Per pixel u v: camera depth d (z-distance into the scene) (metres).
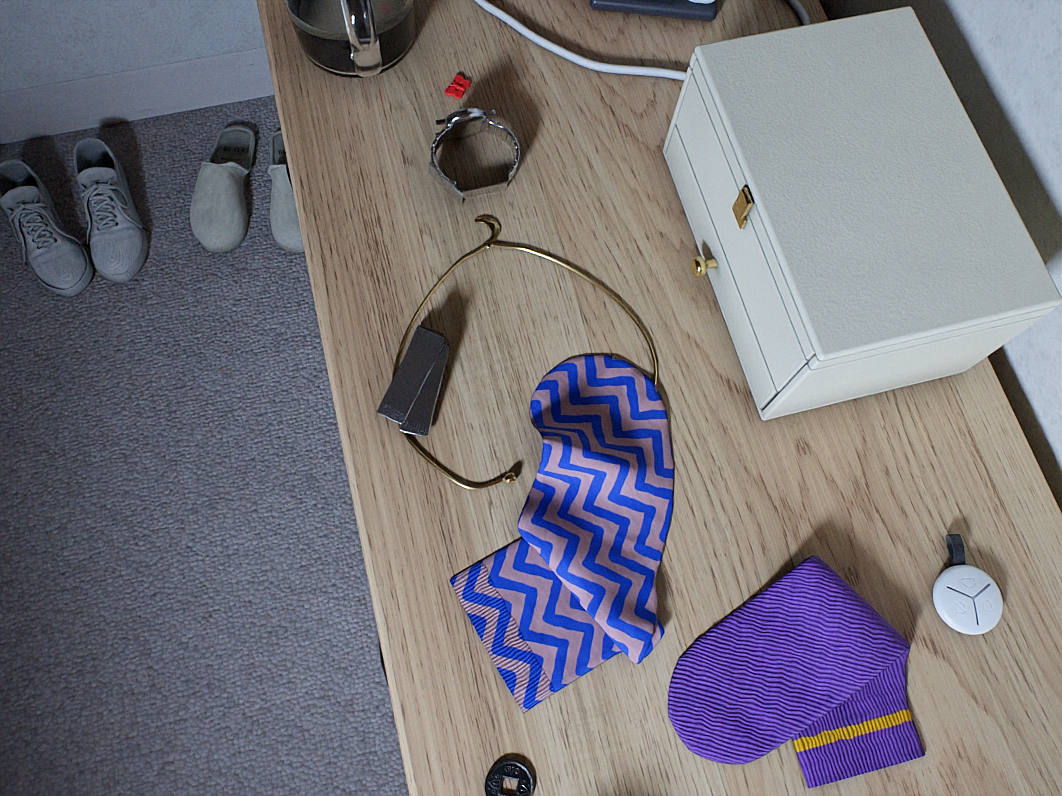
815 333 0.473
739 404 0.576
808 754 0.498
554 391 0.571
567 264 0.607
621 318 0.594
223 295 1.518
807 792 0.494
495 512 0.544
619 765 0.495
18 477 1.393
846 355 0.476
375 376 0.573
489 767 0.493
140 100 1.596
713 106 0.533
